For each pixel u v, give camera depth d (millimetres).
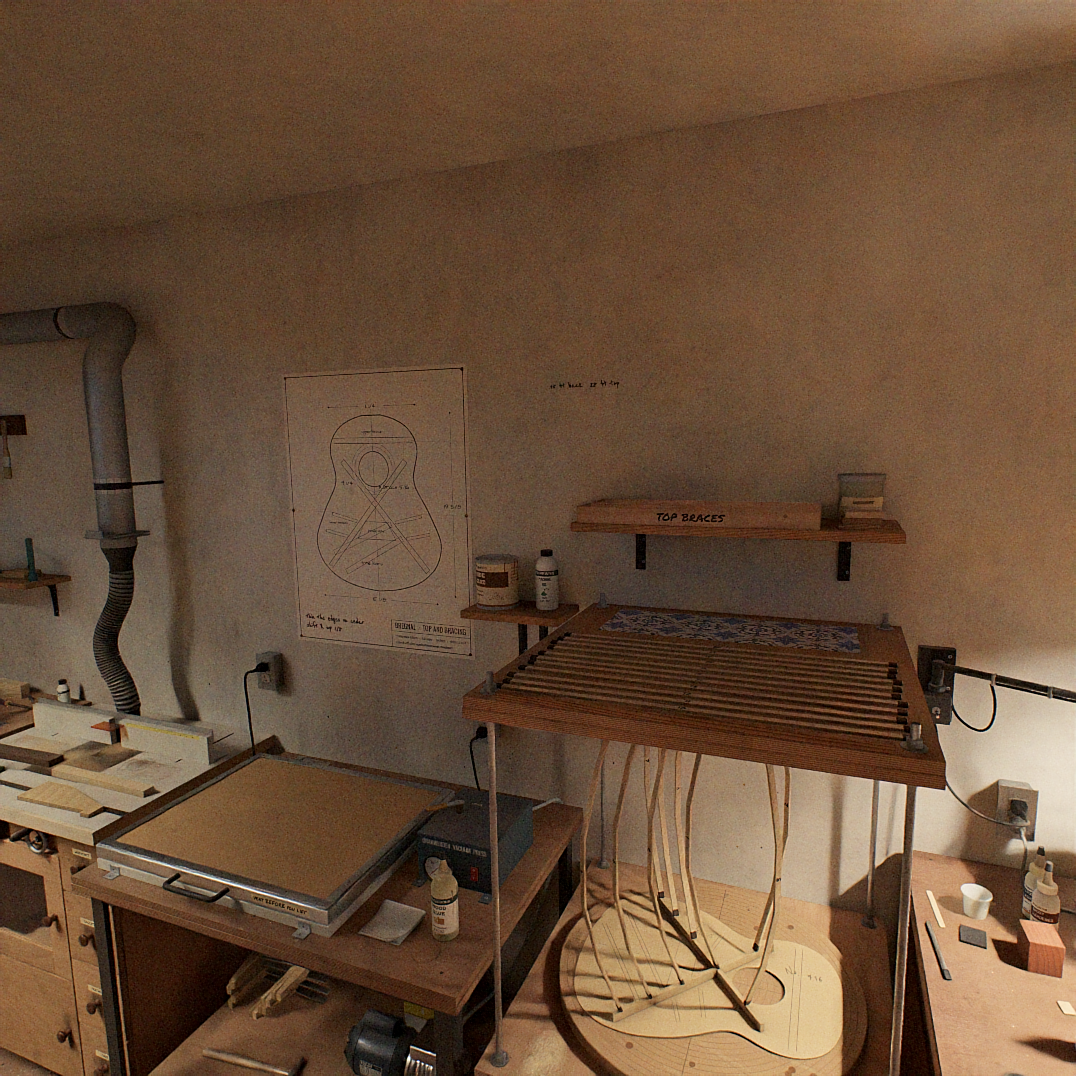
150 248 2223
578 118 1535
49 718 2329
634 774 1852
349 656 2148
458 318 1863
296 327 2058
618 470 1758
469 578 1955
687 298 1641
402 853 1670
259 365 2127
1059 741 1483
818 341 1551
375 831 1703
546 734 1933
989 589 1493
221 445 2224
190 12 1134
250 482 2200
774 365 1591
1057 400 1405
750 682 1213
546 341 1782
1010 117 1372
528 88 1399
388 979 1323
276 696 2280
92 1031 1922
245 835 1694
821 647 1406
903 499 1531
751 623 1590
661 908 1657
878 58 1307
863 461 1550
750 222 1570
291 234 2022
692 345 1651
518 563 1831
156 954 1944
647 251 1661
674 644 1431
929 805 1594
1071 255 1366
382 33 1201
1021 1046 1093
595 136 1630
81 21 1153
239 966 2227
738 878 1784
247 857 1605
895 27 1207
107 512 2140
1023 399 1426
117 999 1736
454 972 1329
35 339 2335
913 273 1467
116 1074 1722
